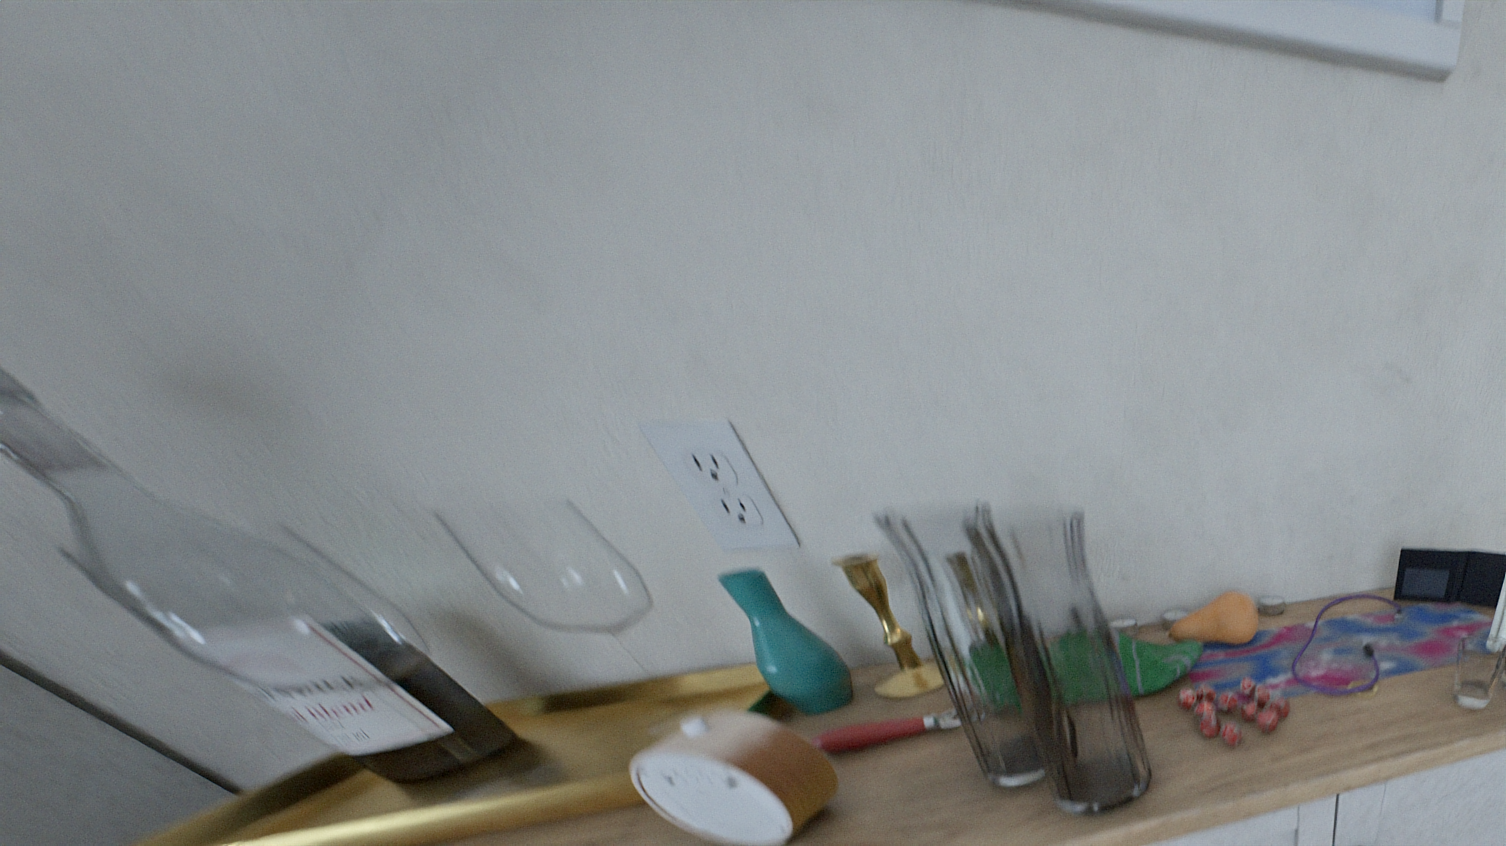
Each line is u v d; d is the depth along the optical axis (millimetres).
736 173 379
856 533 527
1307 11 417
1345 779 397
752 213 392
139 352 338
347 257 345
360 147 325
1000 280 459
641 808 379
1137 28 405
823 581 541
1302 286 540
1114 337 510
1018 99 405
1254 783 383
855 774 408
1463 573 687
